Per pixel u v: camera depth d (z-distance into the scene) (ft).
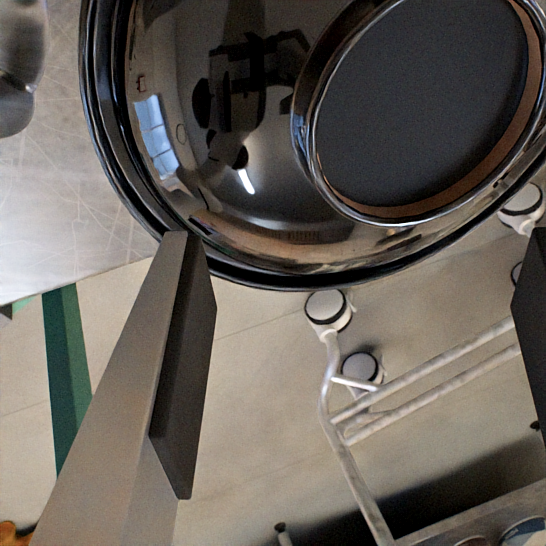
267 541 7.555
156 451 0.245
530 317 0.295
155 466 0.247
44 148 0.643
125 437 0.233
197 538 7.023
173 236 0.304
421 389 6.579
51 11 0.568
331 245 0.468
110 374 0.253
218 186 0.413
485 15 0.373
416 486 7.864
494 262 5.690
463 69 0.392
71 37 0.586
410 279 5.483
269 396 5.875
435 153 0.426
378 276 0.563
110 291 4.570
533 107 0.406
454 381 5.036
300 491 7.085
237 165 0.401
